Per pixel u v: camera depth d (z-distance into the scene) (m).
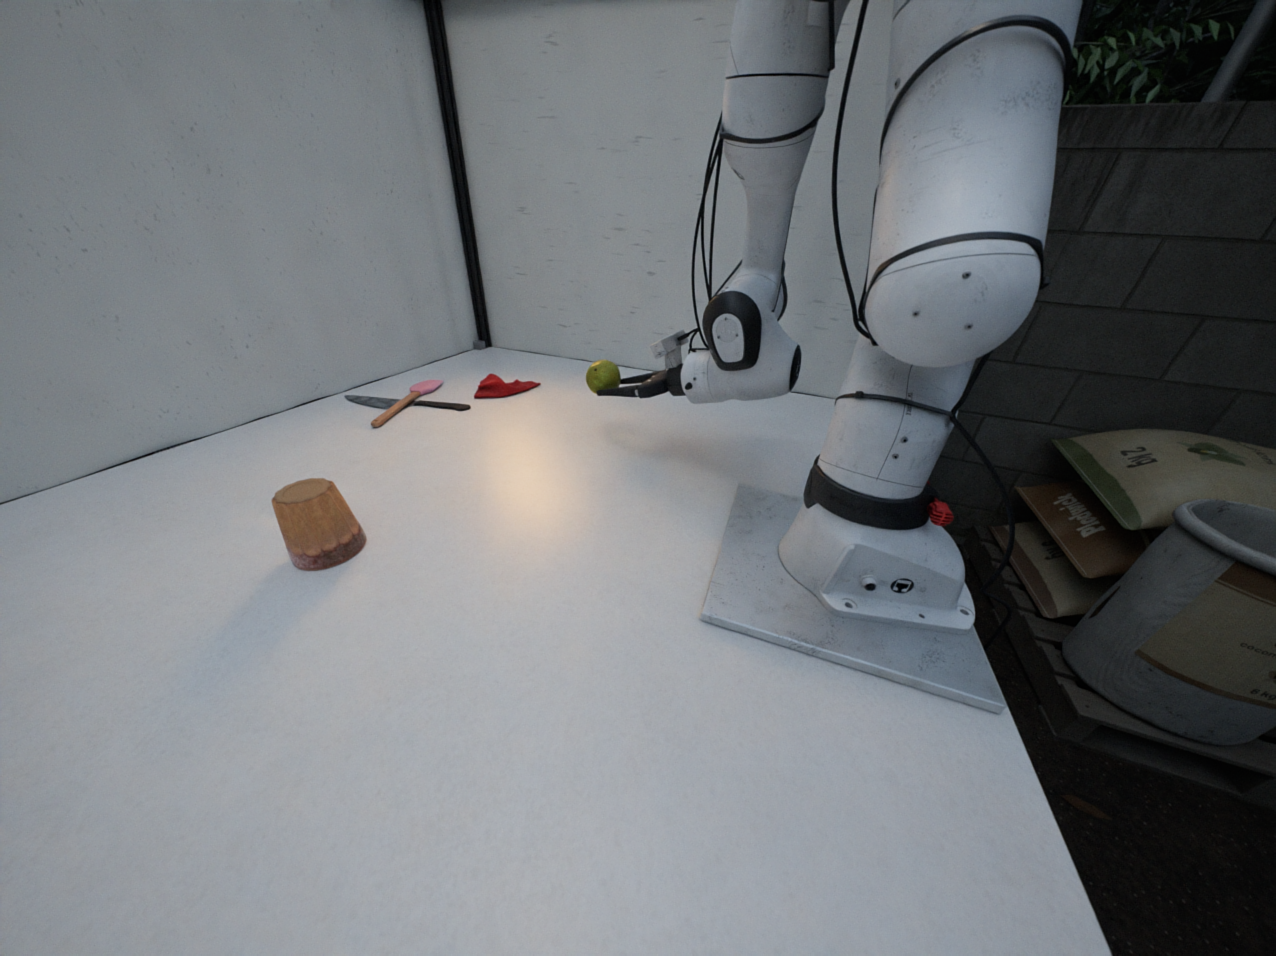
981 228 0.254
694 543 0.573
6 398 0.563
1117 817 0.946
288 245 0.834
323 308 0.924
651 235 1.090
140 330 0.669
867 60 0.805
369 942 0.244
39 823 0.282
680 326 1.181
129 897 0.254
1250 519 0.960
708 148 0.957
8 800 0.292
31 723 0.336
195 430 0.761
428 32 1.014
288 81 0.781
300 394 0.920
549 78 0.997
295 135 0.810
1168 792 0.994
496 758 0.331
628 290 1.182
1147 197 1.137
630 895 0.266
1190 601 0.890
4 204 0.534
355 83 0.887
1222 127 1.038
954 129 0.274
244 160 0.744
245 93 0.727
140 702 0.355
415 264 1.121
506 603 0.467
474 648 0.416
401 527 0.573
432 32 1.008
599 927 0.253
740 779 0.326
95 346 0.631
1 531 0.528
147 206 0.648
